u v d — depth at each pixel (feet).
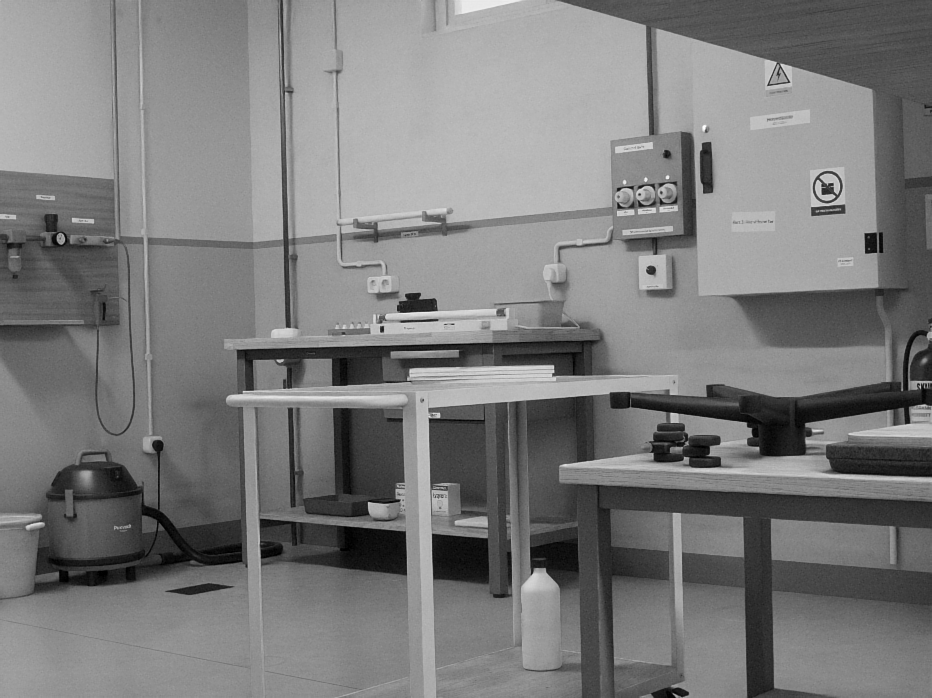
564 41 16.724
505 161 17.325
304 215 19.592
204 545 19.503
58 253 17.747
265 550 18.485
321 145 19.354
